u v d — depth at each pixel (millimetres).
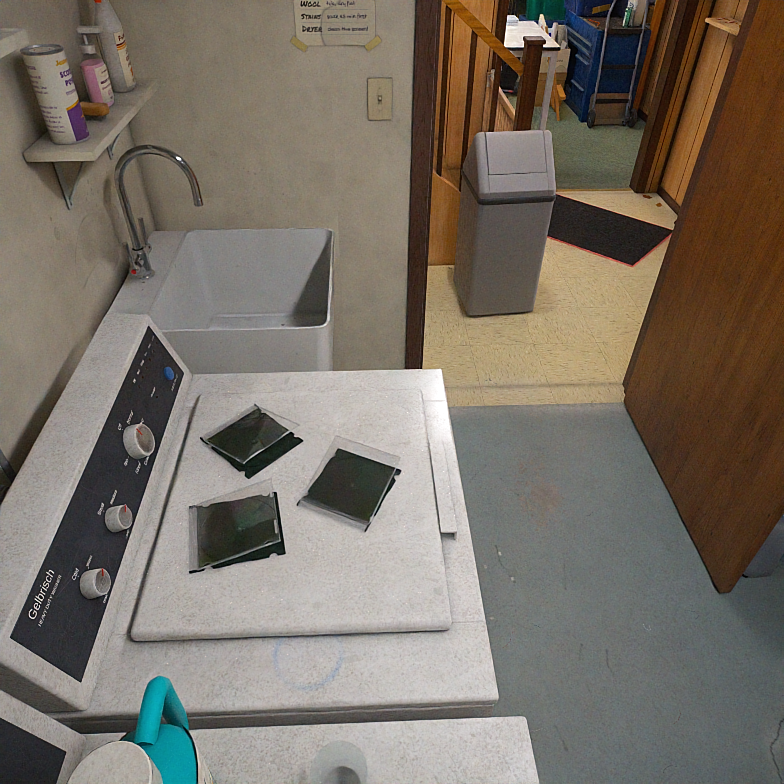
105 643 844
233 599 873
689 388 2066
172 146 1853
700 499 2015
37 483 863
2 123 1167
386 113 1811
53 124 1237
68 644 781
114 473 960
